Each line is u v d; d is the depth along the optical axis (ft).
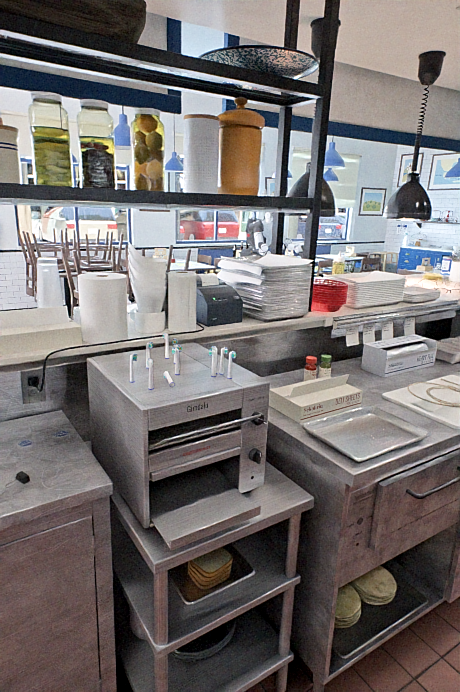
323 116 5.835
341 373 6.498
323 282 7.156
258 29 7.402
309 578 4.824
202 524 3.754
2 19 3.867
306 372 5.983
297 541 4.522
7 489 3.700
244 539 5.128
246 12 6.779
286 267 5.811
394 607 5.755
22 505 3.513
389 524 4.630
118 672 5.391
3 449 4.280
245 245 26.431
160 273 5.113
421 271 21.585
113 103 7.105
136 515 3.878
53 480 3.829
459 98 11.294
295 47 6.184
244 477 4.212
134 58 4.476
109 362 4.433
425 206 8.813
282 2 6.425
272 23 7.150
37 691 4.089
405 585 6.033
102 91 6.978
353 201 29.940
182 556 3.650
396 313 7.156
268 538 5.372
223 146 5.602
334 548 4.432
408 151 30.267
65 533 3.821
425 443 4.627
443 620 6.209
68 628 4.088
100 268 13.462
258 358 6.494
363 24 7.118
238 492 4.162
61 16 4.116
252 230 16.928
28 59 4.652
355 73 9.437
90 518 3.911
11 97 18.633
